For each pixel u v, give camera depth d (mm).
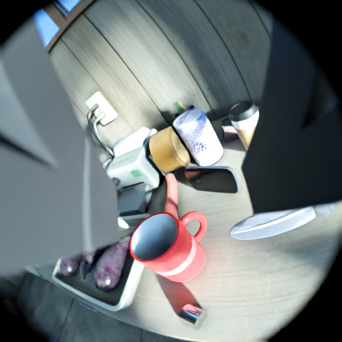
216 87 492
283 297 138
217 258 248
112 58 500
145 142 477
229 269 222
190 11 335
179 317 186
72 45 475
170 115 611
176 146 395
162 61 479
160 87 545
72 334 976
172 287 251
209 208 332
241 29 330
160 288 260
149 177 447
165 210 354
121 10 366
